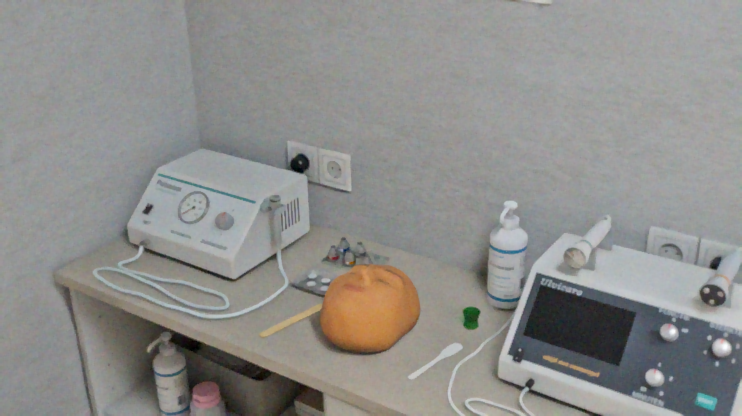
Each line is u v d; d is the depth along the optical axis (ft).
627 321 4.364
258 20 5.996
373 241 6.165
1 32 5.171
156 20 6.147
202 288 5.561
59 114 5.642
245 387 6.152
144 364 6.688
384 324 4.814
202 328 5.187
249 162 6.236
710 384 4.108
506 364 4.562
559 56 4.857
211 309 5.348
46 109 5.551
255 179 5.958
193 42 6.430
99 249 6.120
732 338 4.141
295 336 5.092
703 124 4.553
